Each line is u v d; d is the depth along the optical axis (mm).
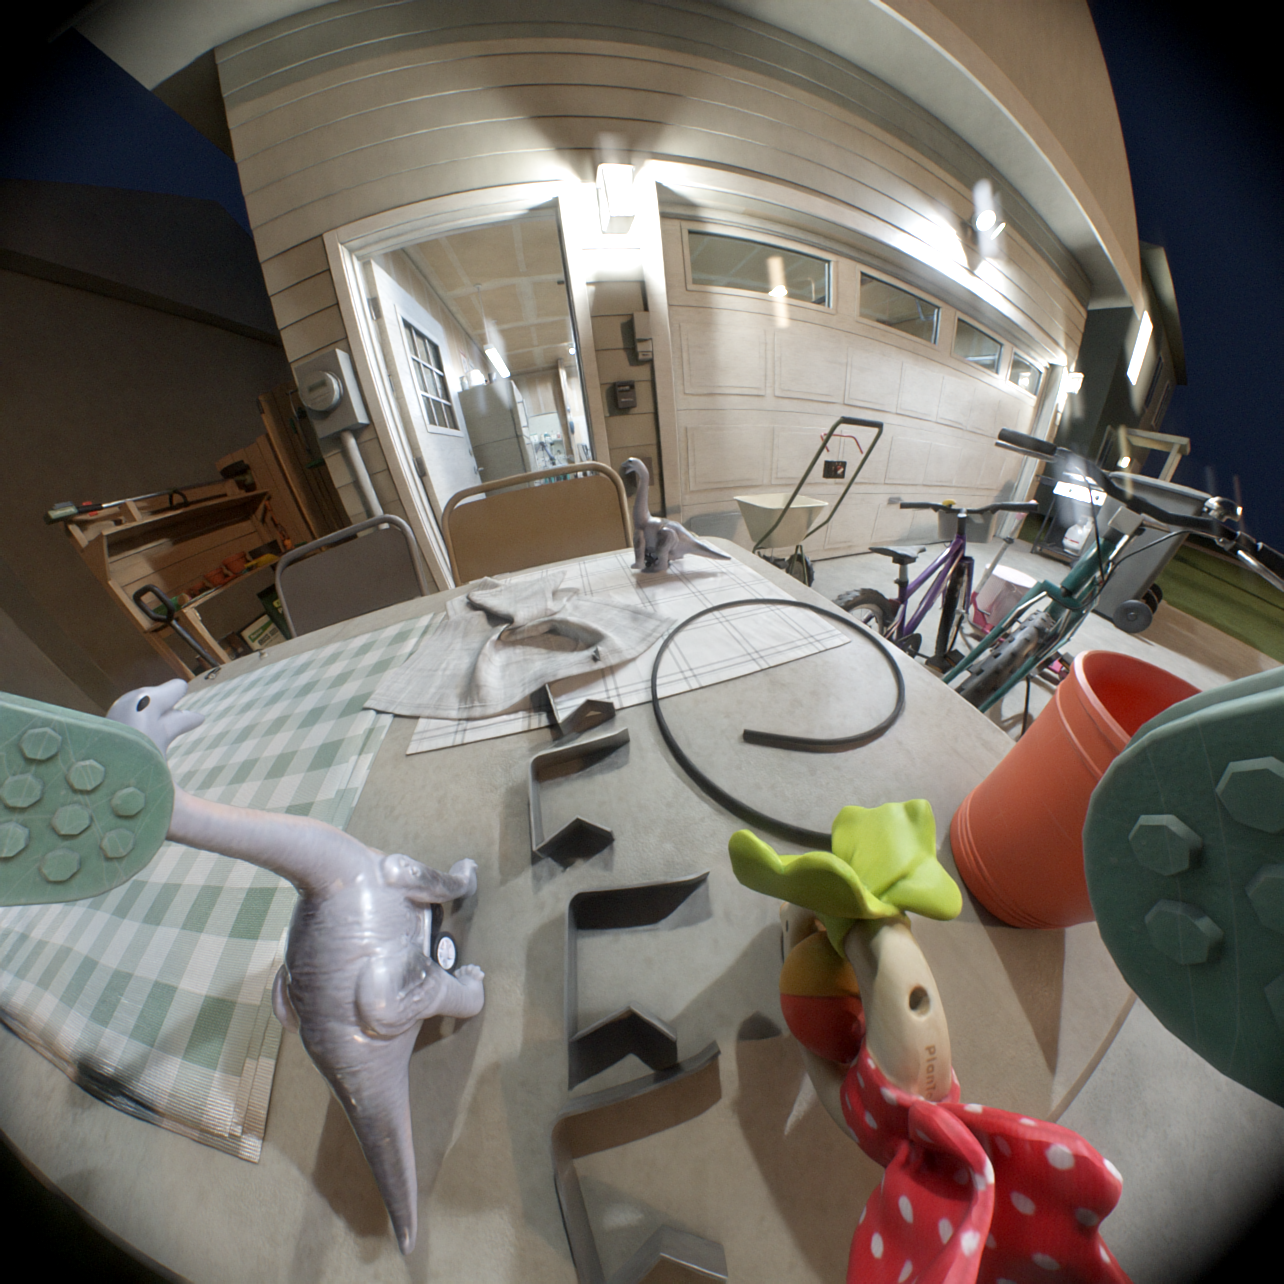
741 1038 62
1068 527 1673
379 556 581
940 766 128
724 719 184
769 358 1257
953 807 108
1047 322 993
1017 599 1026
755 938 89
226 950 62
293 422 1177
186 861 91
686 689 208
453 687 235
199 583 967
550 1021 71
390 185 418
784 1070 51
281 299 517
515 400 1929
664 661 236
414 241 625
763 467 1631
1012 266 767
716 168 587
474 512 608
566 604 334
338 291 586
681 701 201
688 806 141
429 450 1251
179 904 69
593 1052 62
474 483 1897
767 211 739
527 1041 65
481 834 136
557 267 1965
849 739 152
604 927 99
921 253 792
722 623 270
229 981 52
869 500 1919
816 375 1335
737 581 338
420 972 59
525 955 90
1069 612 321
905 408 1518
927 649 1188
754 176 610
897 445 1682
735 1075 53
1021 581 1012
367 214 457
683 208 746
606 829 124
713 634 258
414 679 250
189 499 919
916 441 1685
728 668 220
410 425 1090
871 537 2132
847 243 855
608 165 489
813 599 291
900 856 54
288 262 447
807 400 1424
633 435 1277
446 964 80
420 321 1083
